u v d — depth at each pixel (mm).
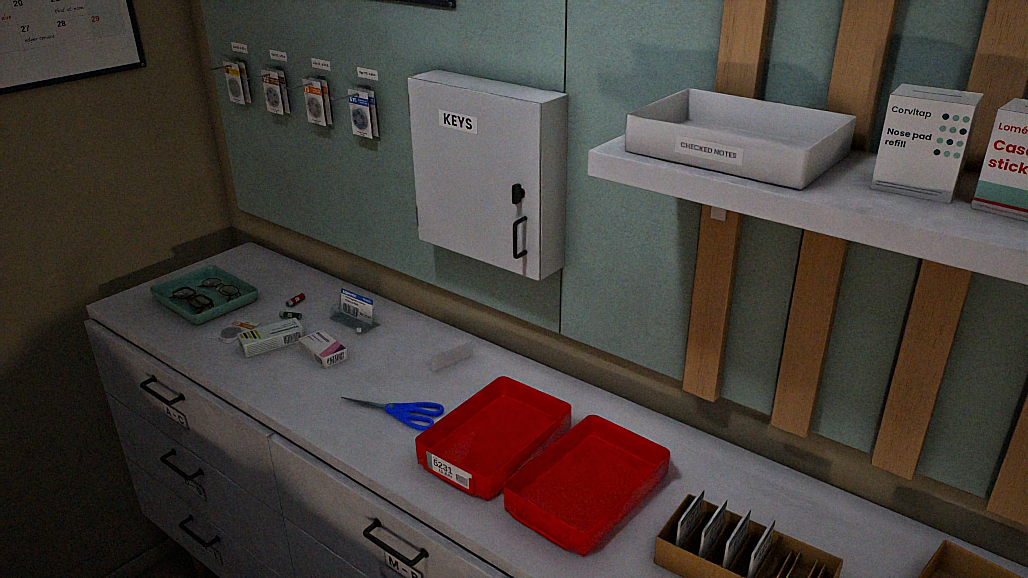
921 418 1144
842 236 892
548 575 1166
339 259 1976
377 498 1353
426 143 1483
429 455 1343
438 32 1467
